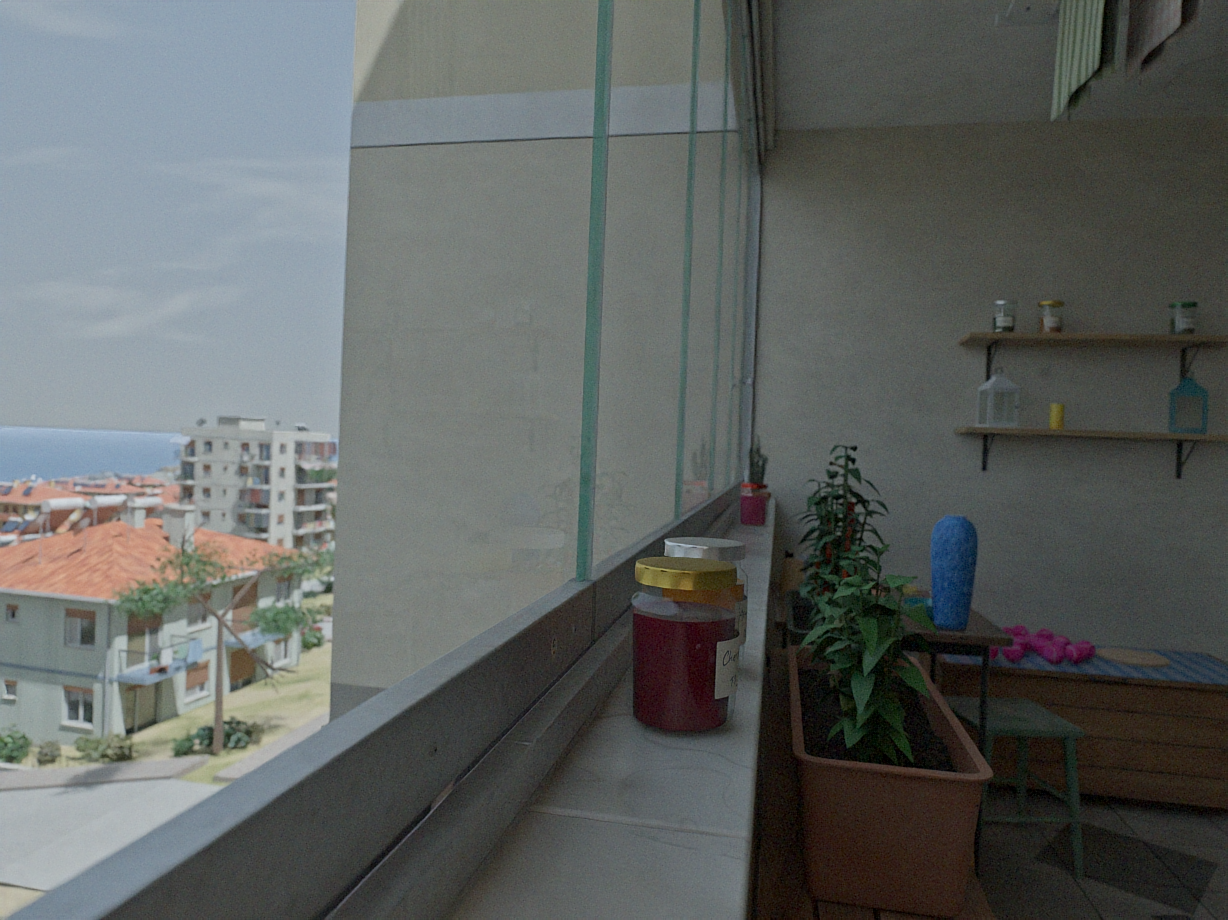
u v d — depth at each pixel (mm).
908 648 2149
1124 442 3169
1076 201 3205
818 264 3412
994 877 2267
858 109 3204
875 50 2730
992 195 3270
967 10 2459
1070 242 3210
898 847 816
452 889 306
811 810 835
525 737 415
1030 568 3240
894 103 3134
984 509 3276
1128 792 2713
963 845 803
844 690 908
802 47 2733
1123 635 3169
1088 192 3196
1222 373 3097
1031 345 3226
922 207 3326
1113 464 3177
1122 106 3063
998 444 3266
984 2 2411
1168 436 2949
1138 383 3159
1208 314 3107
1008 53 2707
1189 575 3121
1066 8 1751
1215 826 2631
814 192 3415
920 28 2576
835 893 833
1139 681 2681
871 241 3368
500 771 370
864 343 3373
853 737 872
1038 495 3234
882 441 3359
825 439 3406
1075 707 2749
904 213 3340
